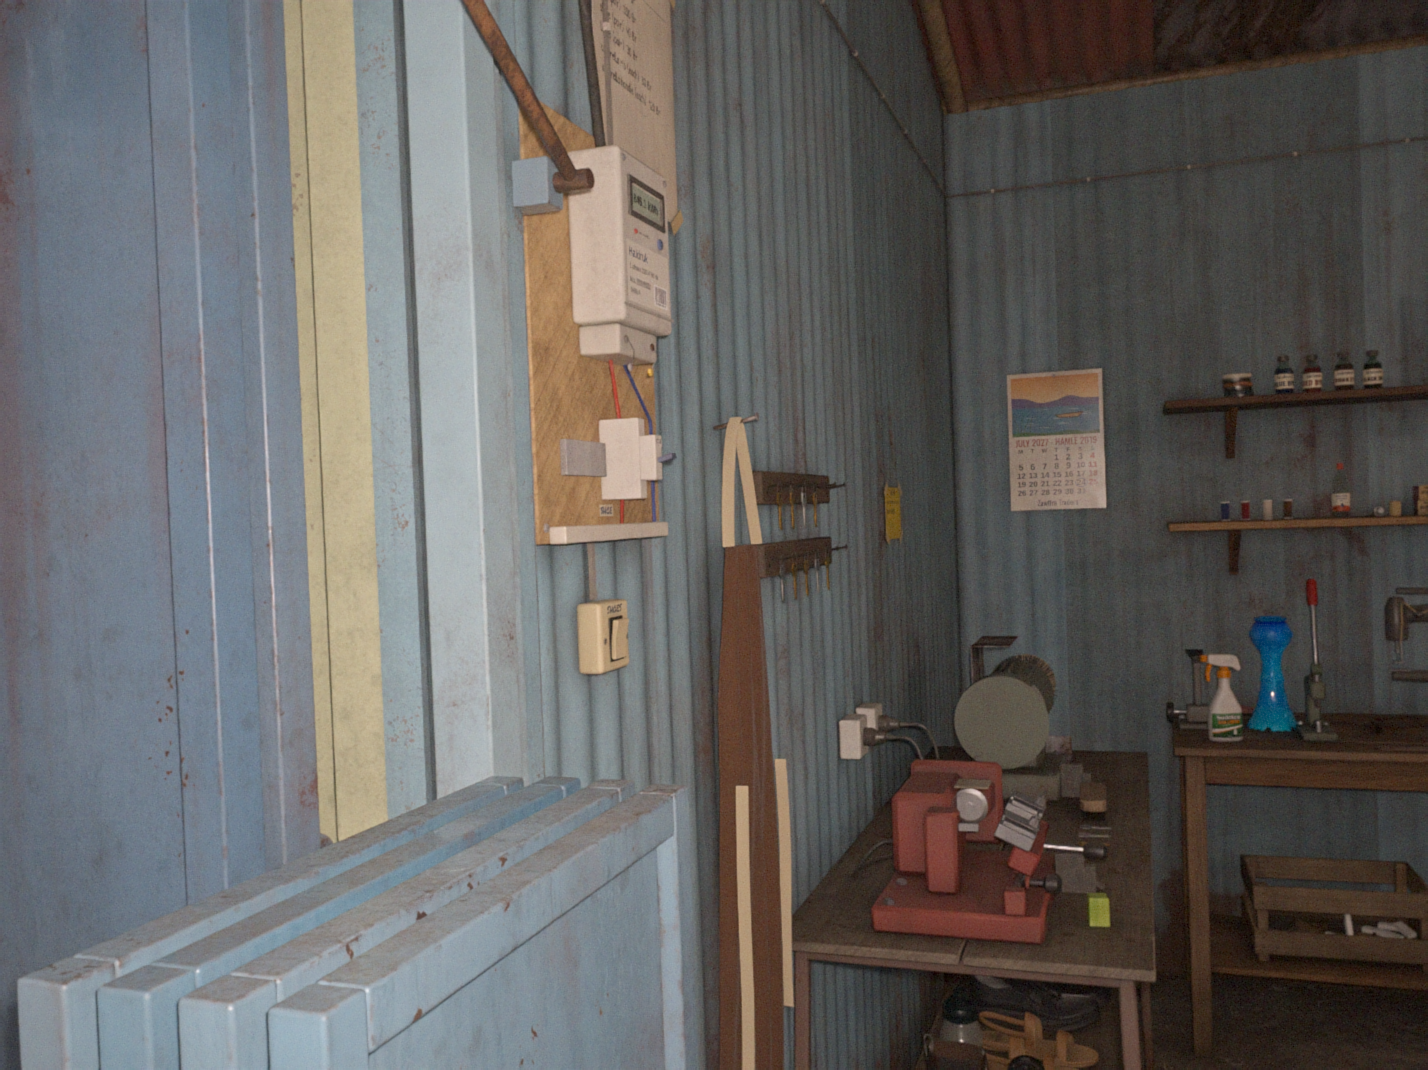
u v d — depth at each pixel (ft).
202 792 2.800
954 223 12.416
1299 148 11.334
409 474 3.234
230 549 2.817
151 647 2.931
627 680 4.504
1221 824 11.770
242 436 2.861
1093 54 11.957
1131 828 7.623
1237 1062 10.017
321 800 3.560
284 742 2.955
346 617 3.315
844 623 7.801
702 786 5.226
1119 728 12.034
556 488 3.781
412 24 3.180
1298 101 11.324
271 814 2.959
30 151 3.023
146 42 2.876
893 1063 8.823
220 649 2.782
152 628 2.928
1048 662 12.253
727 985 5.171
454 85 3.144
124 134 2.910
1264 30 11.502
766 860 5.613
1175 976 11.865
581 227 3.887
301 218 3.519
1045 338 12.179
